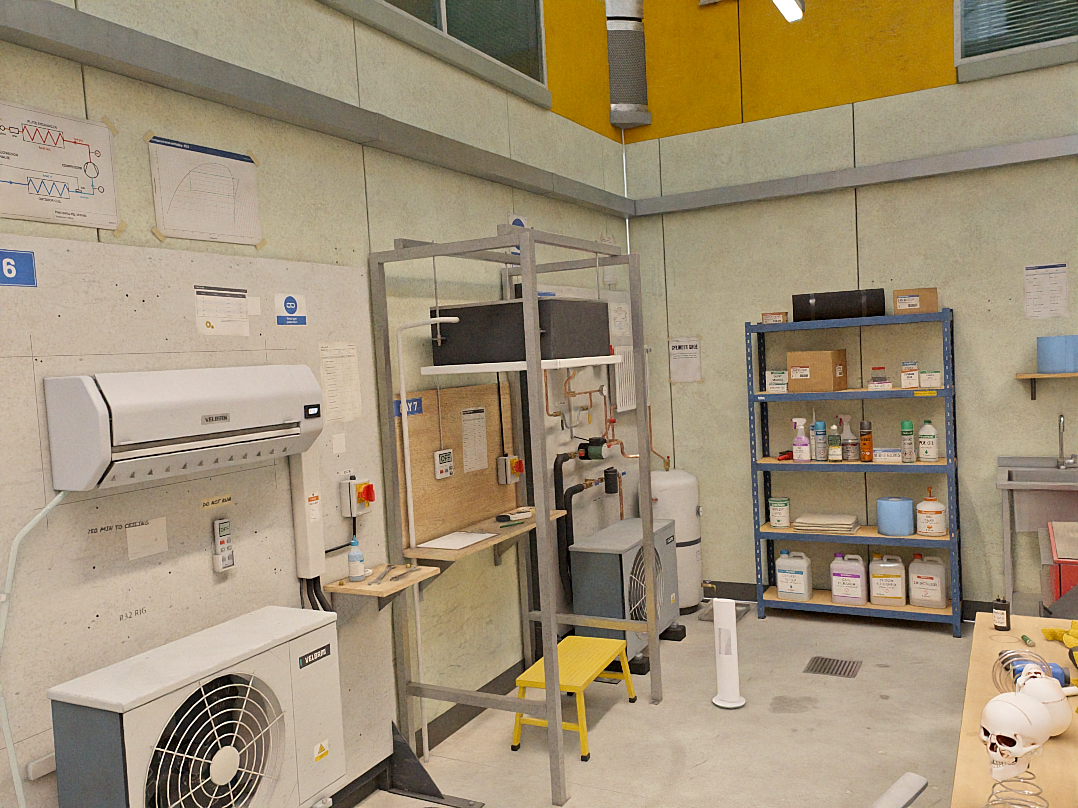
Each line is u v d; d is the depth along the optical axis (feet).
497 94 14.724
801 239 17.852
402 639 11.834
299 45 10.651
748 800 10.785
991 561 16.700
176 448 7.867
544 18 16.290
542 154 16.094
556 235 11.774
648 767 11.753
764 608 18.419
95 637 7.875
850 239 17.419
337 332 10.739
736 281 18.529
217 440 8.267
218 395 8.260
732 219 18.471
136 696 6.826
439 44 13.053
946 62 16.423
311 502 9.982
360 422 11.074
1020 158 15.703
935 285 16.777
